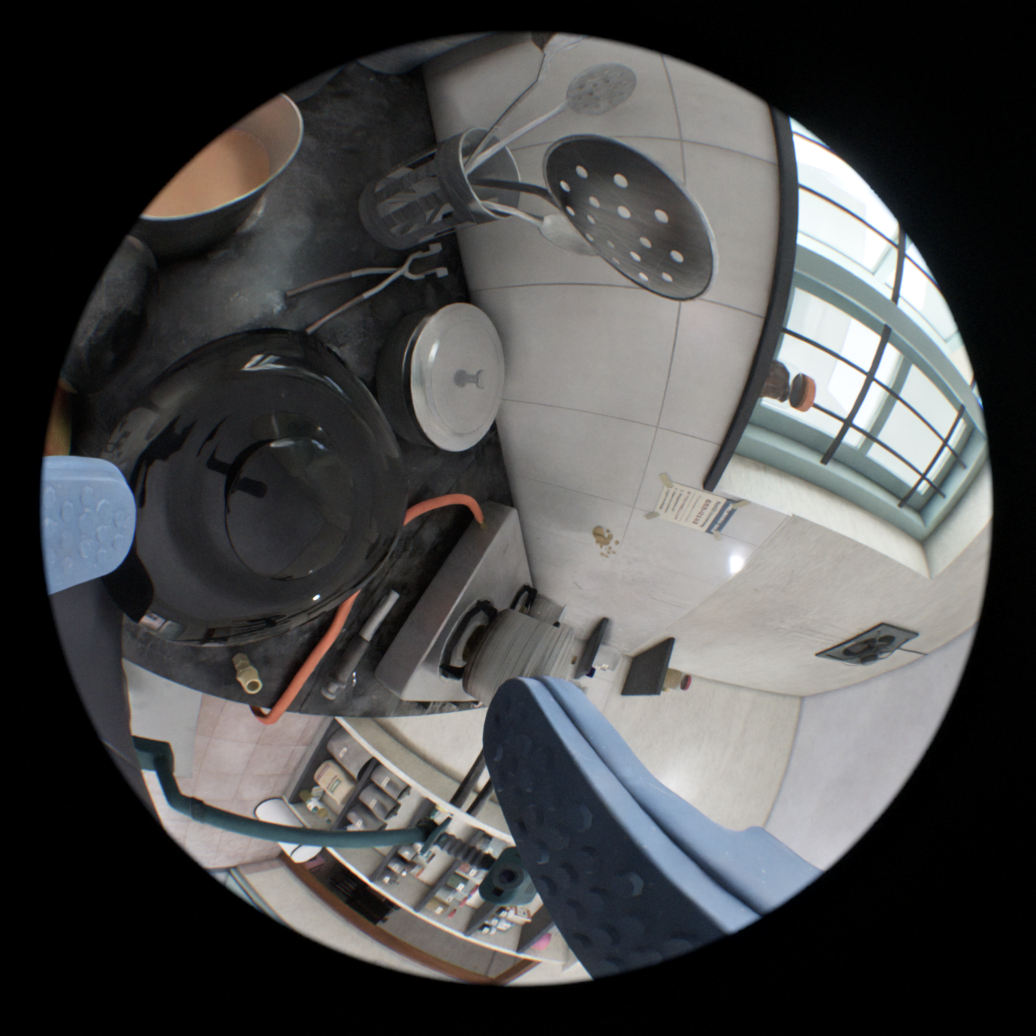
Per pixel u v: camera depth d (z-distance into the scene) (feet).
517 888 0.315
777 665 2.466
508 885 0.328
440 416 0.936
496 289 1.018
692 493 1.385
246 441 0.240
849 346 0.588
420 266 0.782
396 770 3.026
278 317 0.447
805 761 1.728
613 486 1.674
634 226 0.216
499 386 1.245
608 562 2.400
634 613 3.028
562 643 1.265
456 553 1.528
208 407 0.173
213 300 0.252
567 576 3.040
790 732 2.620
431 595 1.376
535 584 3.734
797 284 0.591
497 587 1.807
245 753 1.779
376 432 0.445
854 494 0.952
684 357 0.894
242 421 0.228
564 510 2.114
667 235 0.194
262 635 0.309
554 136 0.349
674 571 2.026
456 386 0.955
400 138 0.308
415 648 1.194
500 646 1.289
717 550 1.602
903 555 0.585
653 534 1.824
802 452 1.155
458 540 1.720
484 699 1.239
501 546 1.666
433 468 1.310
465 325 0.875
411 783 2.878
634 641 3.893
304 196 0.268
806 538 1.111
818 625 1.497
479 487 1.778
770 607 1.736
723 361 0.809
